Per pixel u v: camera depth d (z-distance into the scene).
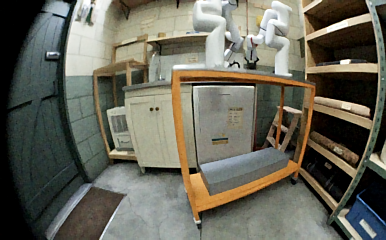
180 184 1.063
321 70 0.750
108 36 0.910
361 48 0.551
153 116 0.968
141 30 1.089
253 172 0.792
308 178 0.953
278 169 0.919
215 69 0.445
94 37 0.689
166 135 1.041
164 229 0.615
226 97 0.974
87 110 0.846
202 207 0.630
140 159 1.078
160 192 0.936
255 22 1.237
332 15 0.608
